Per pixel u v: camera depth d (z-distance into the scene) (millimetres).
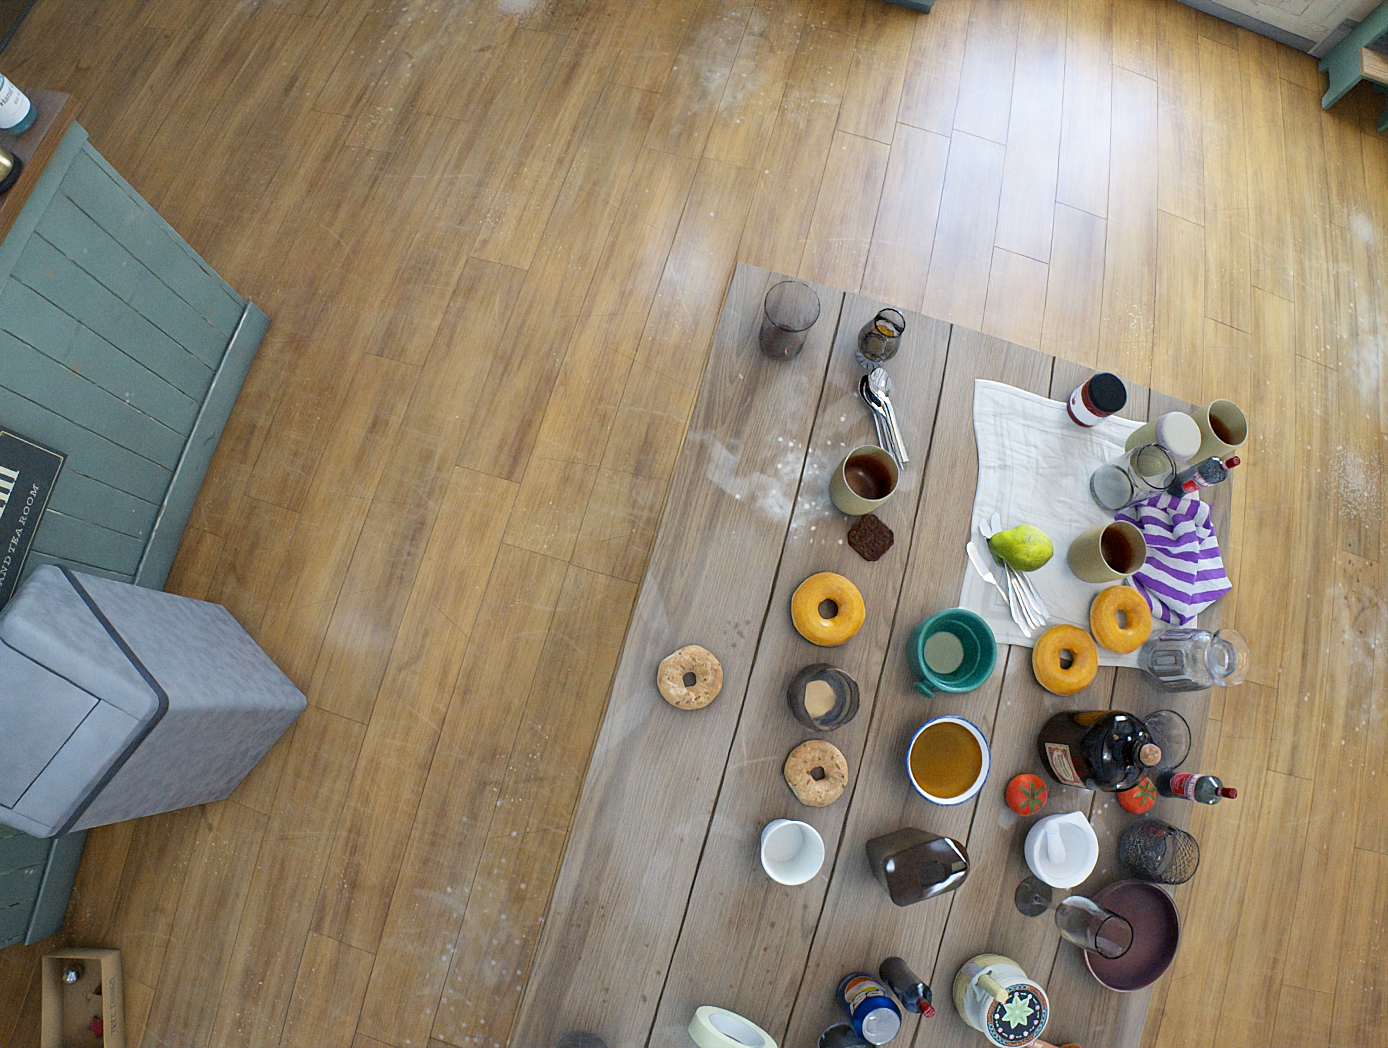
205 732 1394
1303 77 2378
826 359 1167
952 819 1014
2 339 1186
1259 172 2253
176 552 1871
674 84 2238
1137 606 1052
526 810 1754
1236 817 1769
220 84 2230
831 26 2316
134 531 1702
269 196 2124
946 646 1065
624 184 2146
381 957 1661
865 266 2105
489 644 1842
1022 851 1005
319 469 1932
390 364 2003
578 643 1848
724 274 2084
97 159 1274
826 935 976
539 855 1730
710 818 1012
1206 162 2249
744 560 1093
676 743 1032
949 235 2135
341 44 2267
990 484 1125
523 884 1713
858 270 2098
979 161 2203
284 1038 1601
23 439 1283
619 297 2061
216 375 1861
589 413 1982
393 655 1829
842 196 2155
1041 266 2122
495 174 2147
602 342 2029
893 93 2254
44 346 1289
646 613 1072
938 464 1132
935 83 2271
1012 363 1174
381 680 1814
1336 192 2253
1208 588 1087
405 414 1971
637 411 1986
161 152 2165
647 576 1084
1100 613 1050
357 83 2227
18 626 999
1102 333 2078
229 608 1843
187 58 2259
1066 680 1026
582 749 1790
